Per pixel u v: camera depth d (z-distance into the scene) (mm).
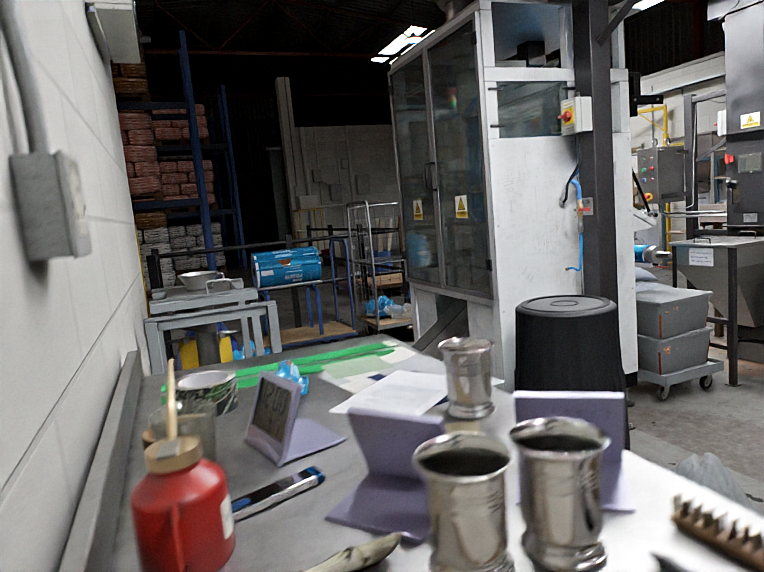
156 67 19075
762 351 3326
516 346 2314
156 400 986
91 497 518
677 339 2897
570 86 2543
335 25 15561
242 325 2493
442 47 2637
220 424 839
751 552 427
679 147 3856
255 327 2103
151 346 1577
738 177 3260
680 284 6137
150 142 8984
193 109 9133
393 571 463
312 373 1063
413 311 3425
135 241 2219
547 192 2543
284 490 595
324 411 853
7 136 507
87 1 1437
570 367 2106
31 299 508
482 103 2378
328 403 887
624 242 2748
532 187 2509
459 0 2974
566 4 2505
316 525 542
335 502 582
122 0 1467
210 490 479
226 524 495
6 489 373
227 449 743
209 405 693
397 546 496
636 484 562
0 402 386
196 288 2175
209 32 16477
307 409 869
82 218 573
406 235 3338
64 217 518
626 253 2760
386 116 24398
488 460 474
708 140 6508
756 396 2859
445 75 2647
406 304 4707
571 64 2546
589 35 2358
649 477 573
